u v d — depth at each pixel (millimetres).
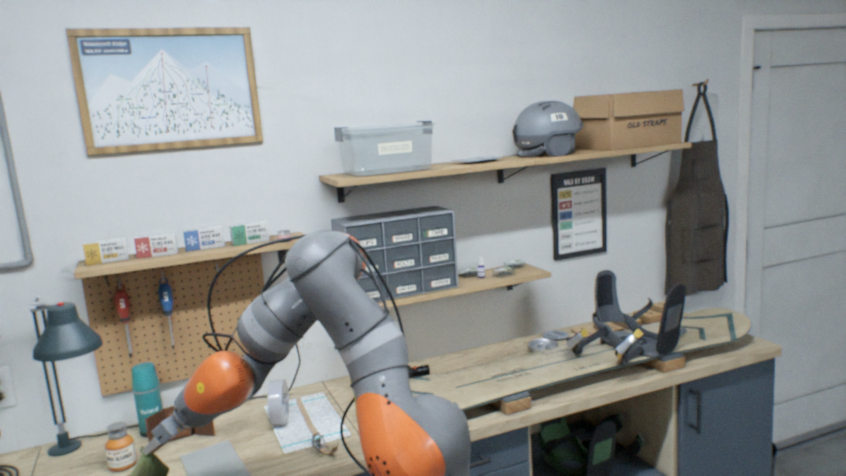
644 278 2815
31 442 1984
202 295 2085
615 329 2569
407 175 2059
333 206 2230
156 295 2031
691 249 2792
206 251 1965
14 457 1927
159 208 2017
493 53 2372
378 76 2219
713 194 2806
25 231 1872
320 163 2189
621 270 2759
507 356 2420
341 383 2280
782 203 3079
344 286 1319
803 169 3096
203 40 1982
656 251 2817
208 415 1497
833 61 3044
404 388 1296
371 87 2216
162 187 2011
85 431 2037
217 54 2003
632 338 2056
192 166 2035
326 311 1321
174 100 1977
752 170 2958
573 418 2757
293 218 2183
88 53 1872
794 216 3124
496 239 2500
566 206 2591
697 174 2758
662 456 2344
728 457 2377
